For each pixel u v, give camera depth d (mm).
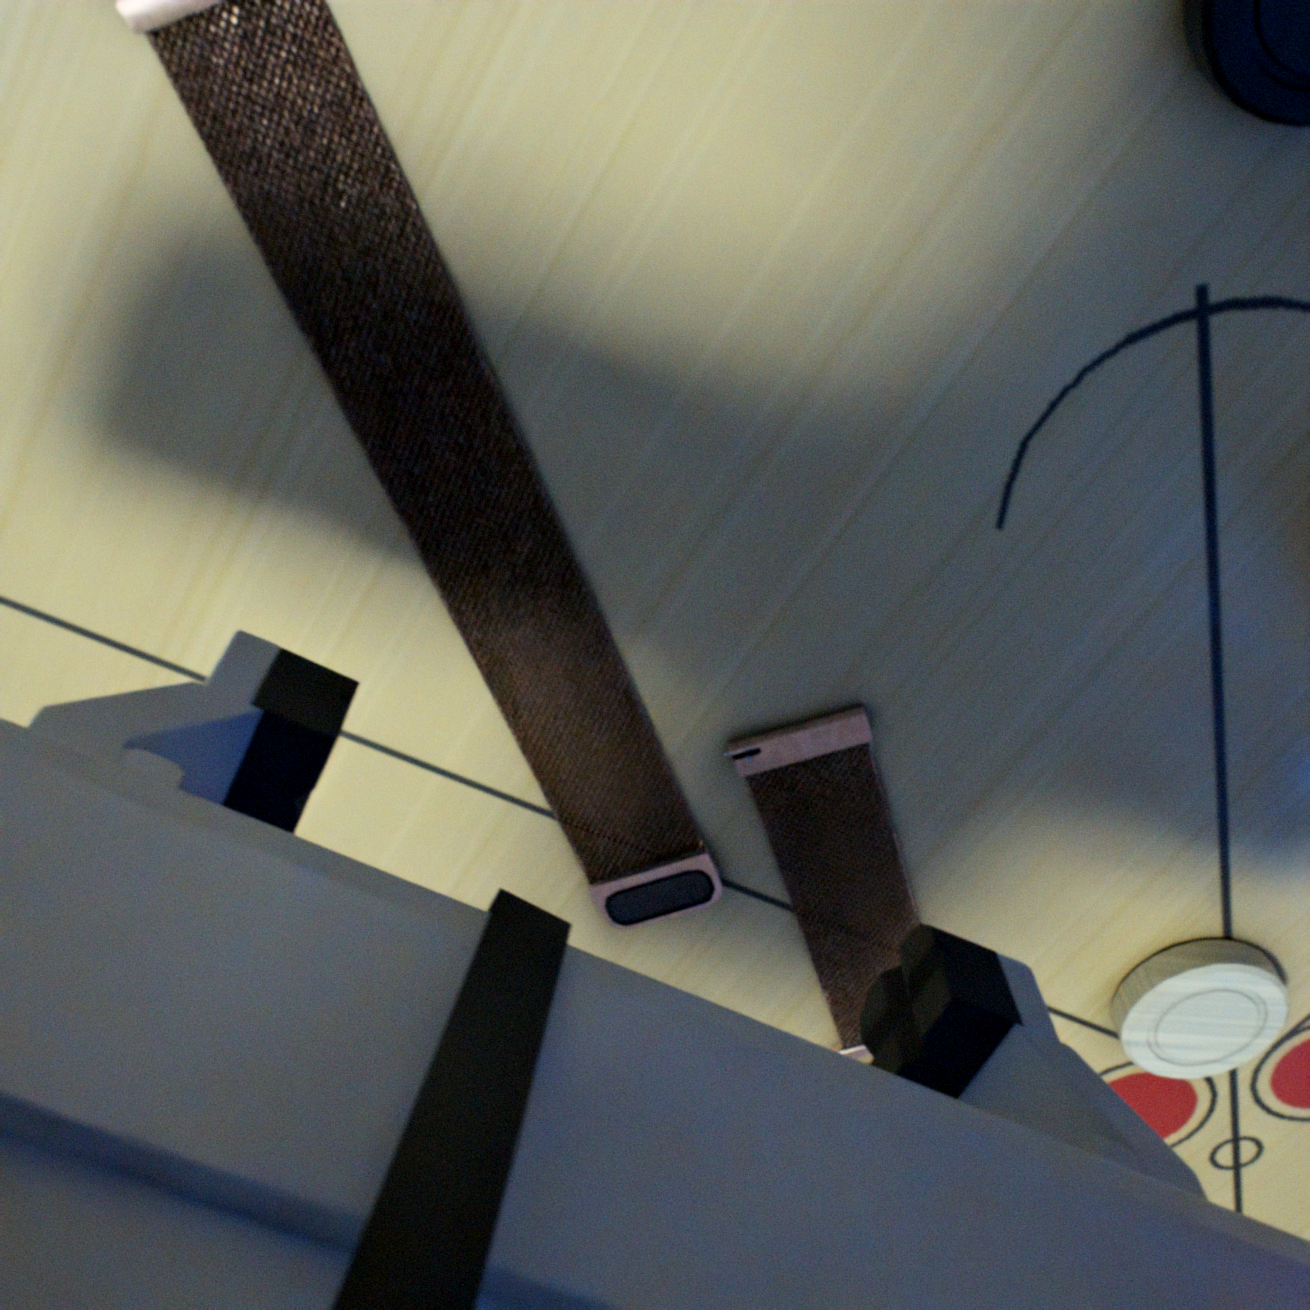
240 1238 90
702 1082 119
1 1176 86
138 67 173
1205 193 190
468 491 208
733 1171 112
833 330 198
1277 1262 136
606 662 226
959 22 176
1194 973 266
